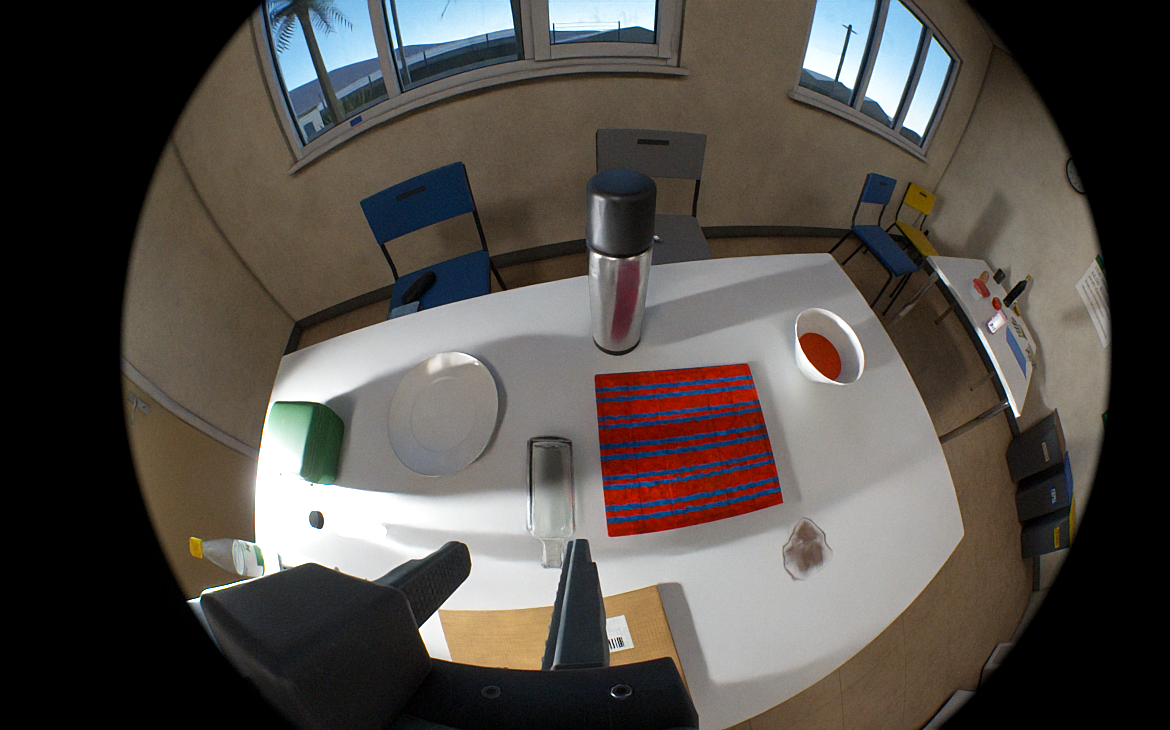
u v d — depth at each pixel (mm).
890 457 358
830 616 235
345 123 639
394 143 820
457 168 746
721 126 1127
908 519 292
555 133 1044
